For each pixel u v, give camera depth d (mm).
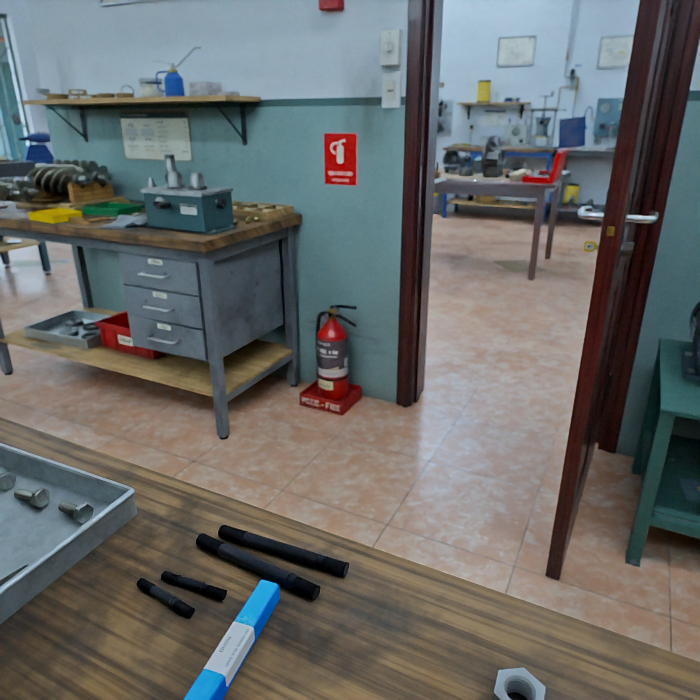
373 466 2100
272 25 2221
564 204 6806
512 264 4920
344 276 2460
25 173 4328
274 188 2470
